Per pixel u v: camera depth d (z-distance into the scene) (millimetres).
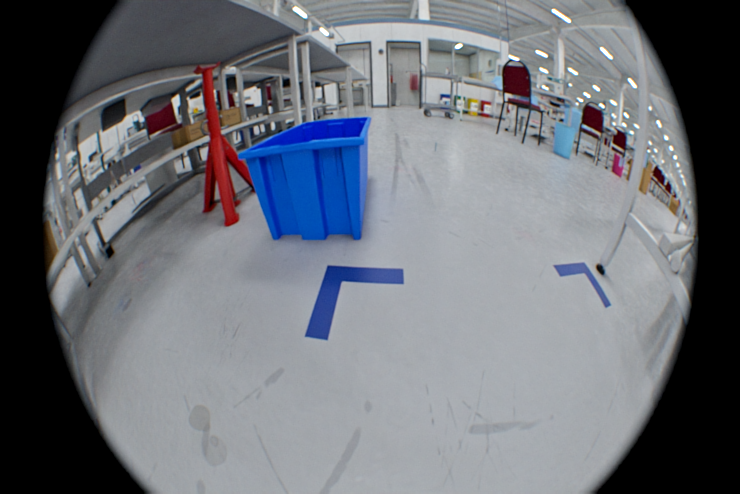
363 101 9241
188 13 235
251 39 743
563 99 1546
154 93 632
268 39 834
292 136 623
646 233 135
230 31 543
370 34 4769
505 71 1678
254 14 486
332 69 2308
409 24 4463
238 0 346
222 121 892
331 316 324
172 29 251
